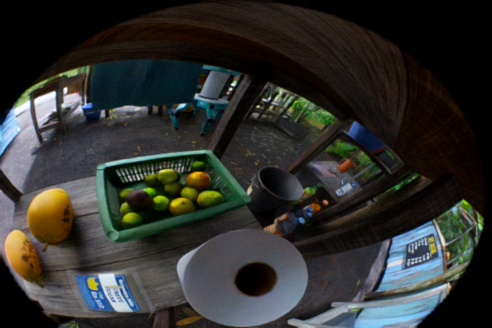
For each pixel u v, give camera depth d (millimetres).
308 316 487
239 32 54
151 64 154
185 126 1315
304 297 592
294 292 103
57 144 583
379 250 1163
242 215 473
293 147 1907
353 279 773
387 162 1023
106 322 165
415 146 136
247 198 398
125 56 86
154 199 340
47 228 126
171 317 173
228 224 433
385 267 934
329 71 110
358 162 2845
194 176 419
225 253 113
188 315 380
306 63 118
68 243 197
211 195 401
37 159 416
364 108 207
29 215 92
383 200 495
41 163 436
